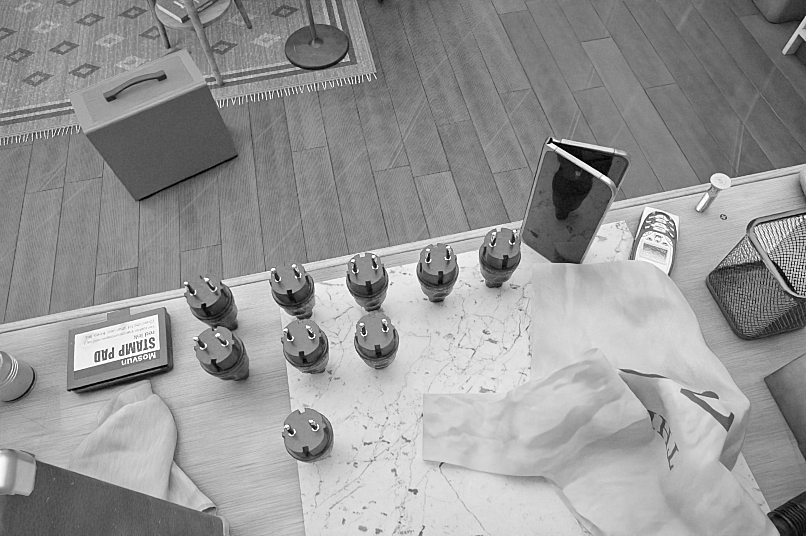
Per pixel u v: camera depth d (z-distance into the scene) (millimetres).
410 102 1984
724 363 542
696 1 2206
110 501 294
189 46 2168
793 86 1959
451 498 488
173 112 1616
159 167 1737
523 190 1773
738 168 1787
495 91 1996
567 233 546
